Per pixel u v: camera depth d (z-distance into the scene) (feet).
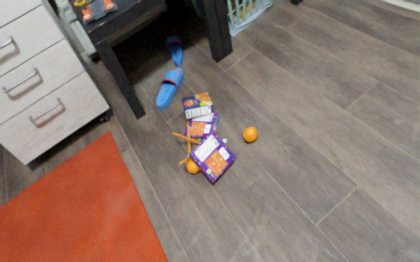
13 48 3.414
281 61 4.487
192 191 3.523
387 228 2.737
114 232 3.460
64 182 4.158
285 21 5.065
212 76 4.721
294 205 3.096
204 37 5.457
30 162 4.640
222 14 4.439
